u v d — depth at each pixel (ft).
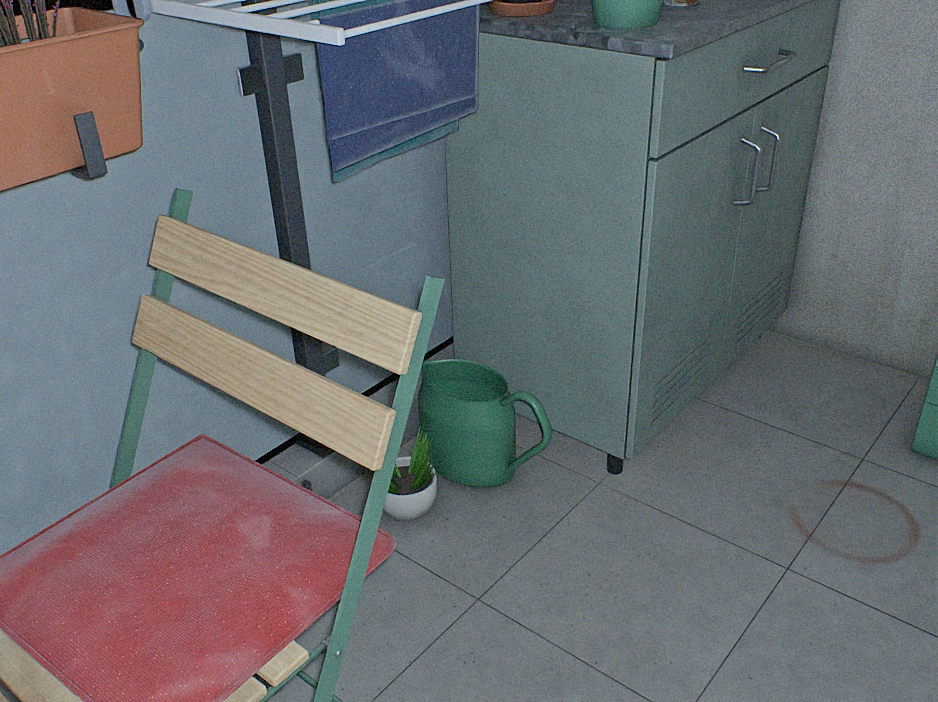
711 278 5.945
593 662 4.769
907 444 6.314
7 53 3.026
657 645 4.855
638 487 5.987
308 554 3.259
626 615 5.041
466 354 6.428
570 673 4.712
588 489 5.982
